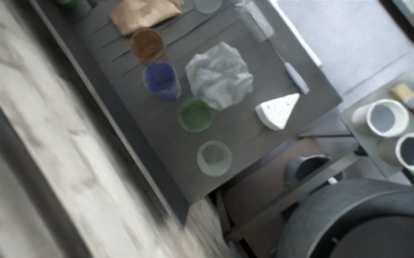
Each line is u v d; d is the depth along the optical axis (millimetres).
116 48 633
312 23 1535
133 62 629
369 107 523
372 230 625
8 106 308
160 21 626
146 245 393
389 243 622
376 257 620
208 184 601
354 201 586
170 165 606
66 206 280
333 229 750
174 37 630
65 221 213
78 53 519
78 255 207
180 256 492
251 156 605
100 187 383
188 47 630
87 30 638
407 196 751
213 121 613
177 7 633
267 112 542
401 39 1516
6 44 403
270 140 607
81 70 466
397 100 573
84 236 276
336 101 612
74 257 205
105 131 539
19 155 215
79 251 209
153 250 414
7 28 440
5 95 315
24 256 209
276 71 621
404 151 529
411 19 1377
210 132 611
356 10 1536
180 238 558
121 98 622
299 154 1333
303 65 621
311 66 620
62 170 316
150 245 411
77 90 538
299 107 610
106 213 344
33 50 466
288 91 614
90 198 332
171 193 505
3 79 327
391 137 548
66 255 205
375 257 620
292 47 625
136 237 385
